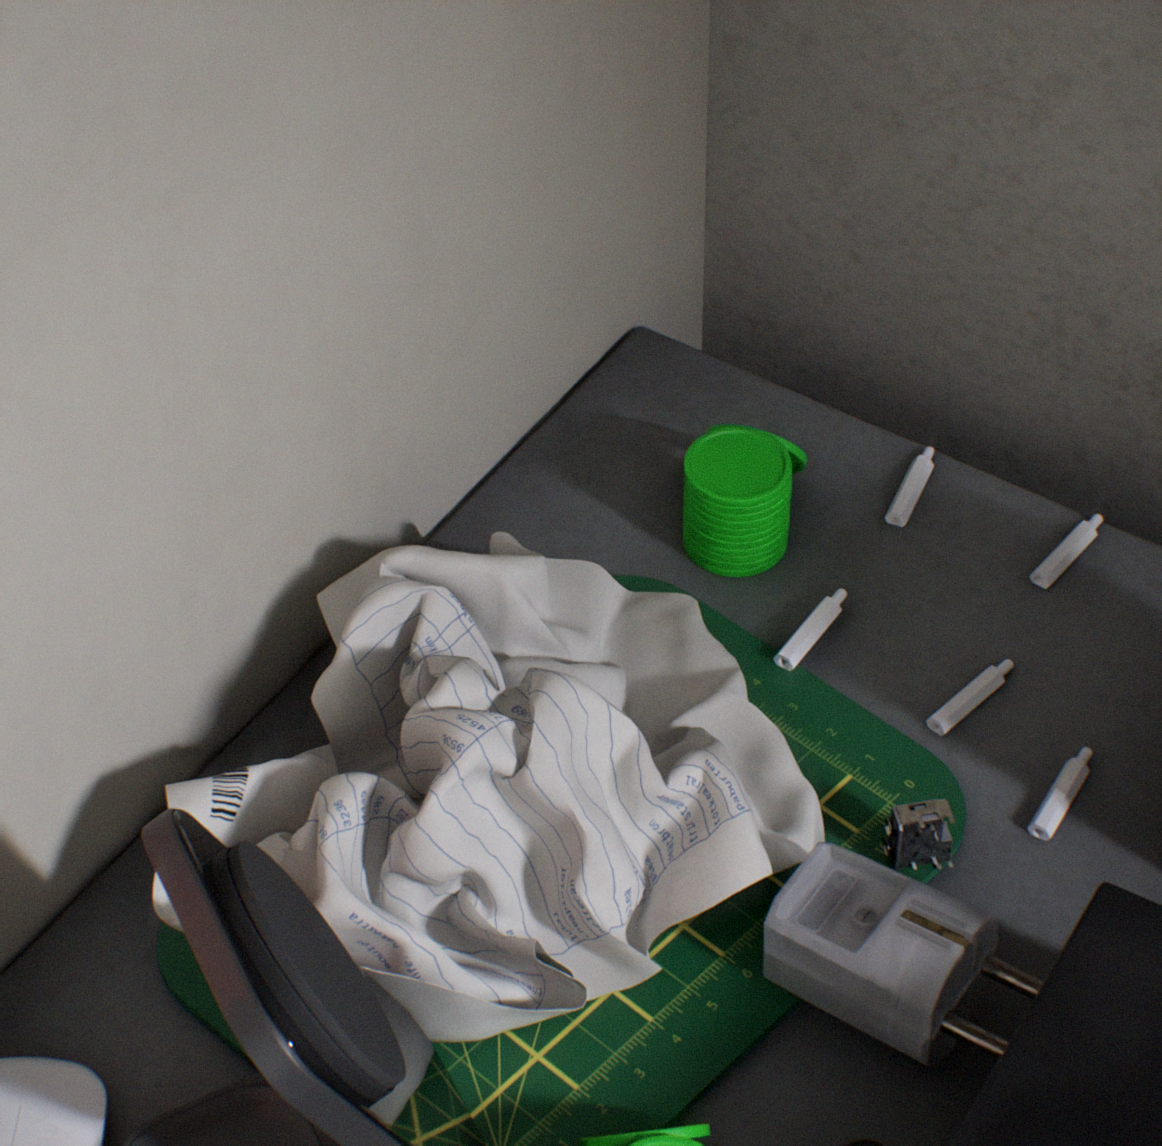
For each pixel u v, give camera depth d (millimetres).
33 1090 624
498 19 688
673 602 725
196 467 651
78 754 656
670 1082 632
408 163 679
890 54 759
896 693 719
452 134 691
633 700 713
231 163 614
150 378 620
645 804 652
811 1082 635
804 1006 650
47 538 610
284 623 716
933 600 742
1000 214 772
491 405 768
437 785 627
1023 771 700
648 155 790
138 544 642
